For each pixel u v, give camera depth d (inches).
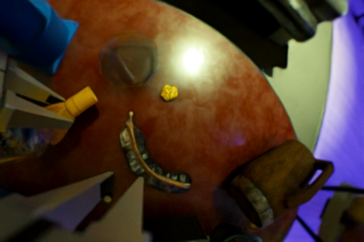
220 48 12.32
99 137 10.22
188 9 33.05
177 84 11.50
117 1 10.30
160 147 11.22
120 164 10.56
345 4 16.47
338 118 47.01
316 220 45.04
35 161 8.87
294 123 40.26
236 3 34.46
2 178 7.87
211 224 12.16
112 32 10.32
